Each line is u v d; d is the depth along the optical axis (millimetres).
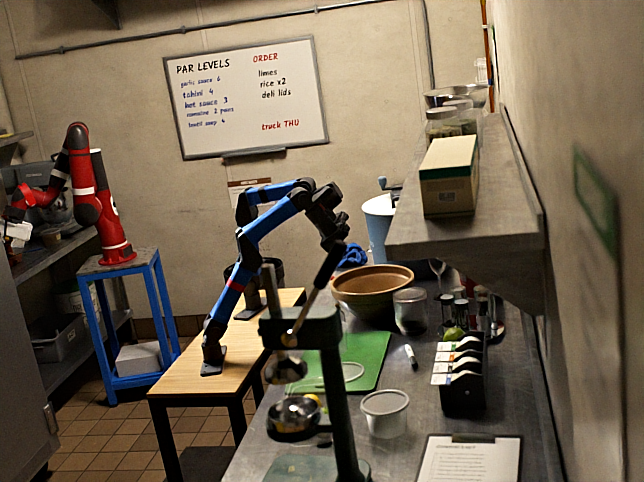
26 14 4460
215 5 4252
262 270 1489
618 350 659
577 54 773
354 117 4315
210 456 3486
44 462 3374
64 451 3728
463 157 1560
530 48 1352
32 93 4611
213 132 4475
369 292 2614
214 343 2380
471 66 4115
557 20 913
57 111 4619
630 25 508
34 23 4469
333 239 2407
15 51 4545
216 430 3719
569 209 980
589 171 739
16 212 3713
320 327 1465
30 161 4757
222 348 2504
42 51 4515
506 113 2633
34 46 4514
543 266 1536
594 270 767
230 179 4562
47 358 4197
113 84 4502
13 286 3271
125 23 4374
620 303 653
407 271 2537
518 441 1688
